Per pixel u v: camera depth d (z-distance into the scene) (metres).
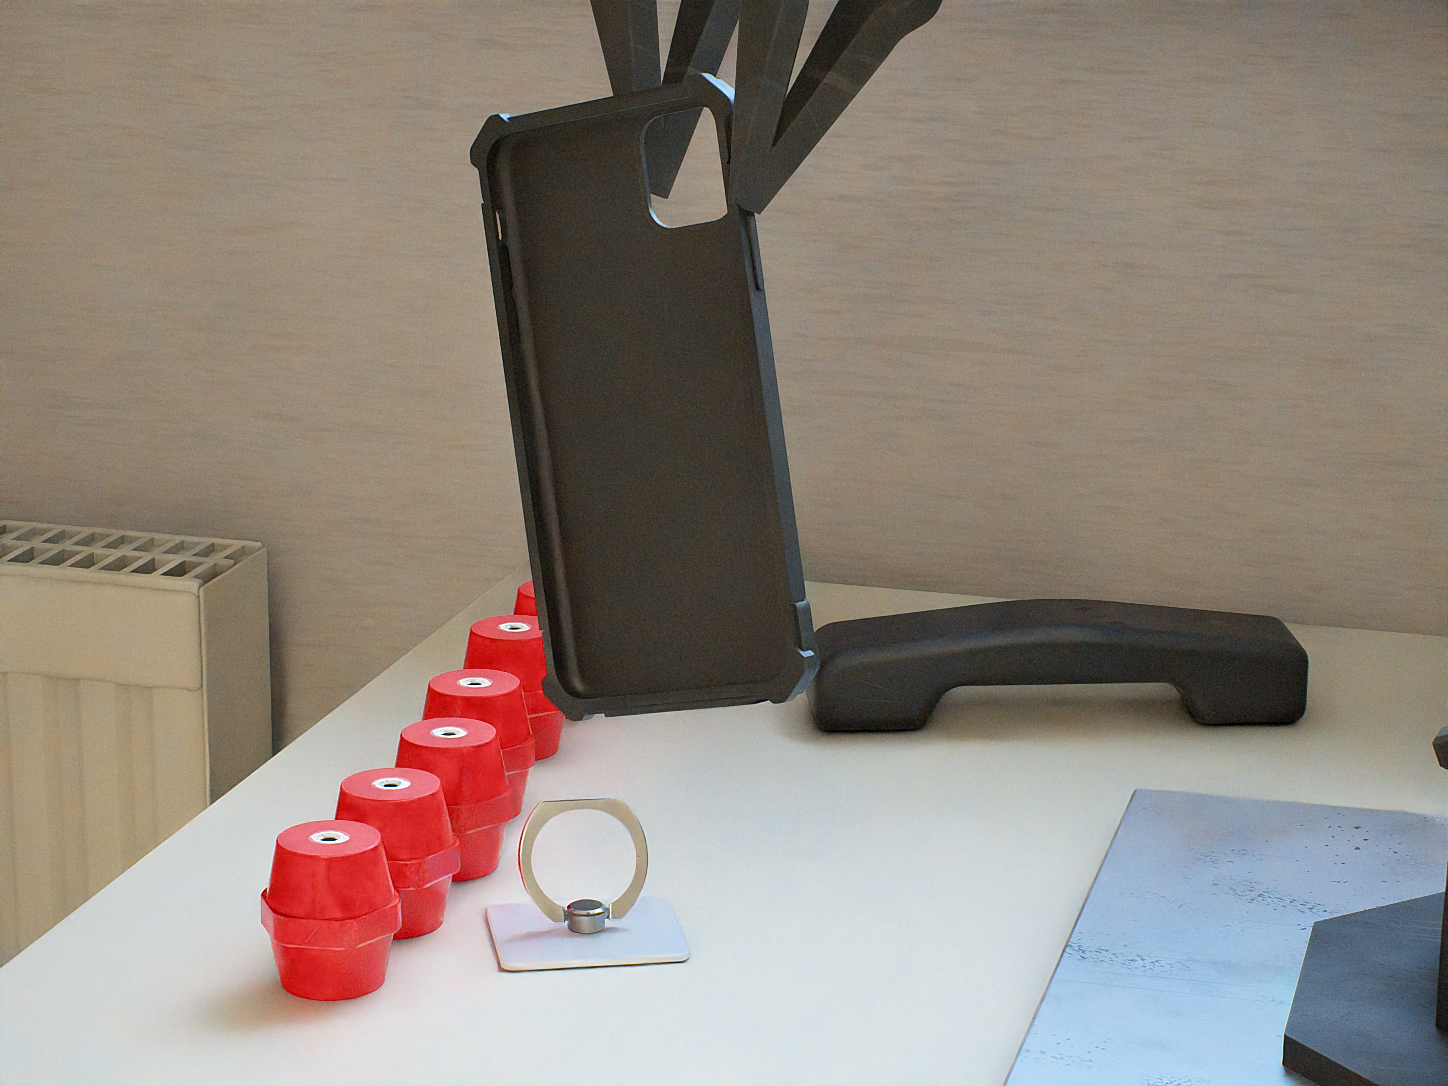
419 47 1.463
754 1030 1.007
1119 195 1.396
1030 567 1.446
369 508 1.524
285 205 1.499
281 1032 1.004
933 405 1.440
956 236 1.419
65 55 1.510
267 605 1.513
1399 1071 0.926
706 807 1.188
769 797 1.199
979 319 1.425
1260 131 1.374
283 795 1.197
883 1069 0.982
